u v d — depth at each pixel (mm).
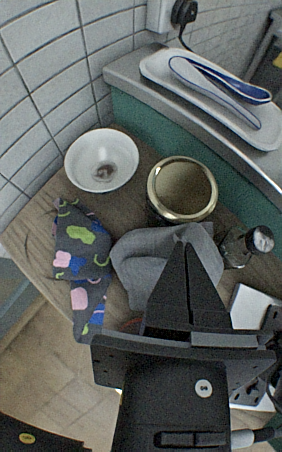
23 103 208
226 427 61
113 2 163
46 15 129
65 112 281
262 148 199
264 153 213
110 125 378
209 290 132
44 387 892
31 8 111
